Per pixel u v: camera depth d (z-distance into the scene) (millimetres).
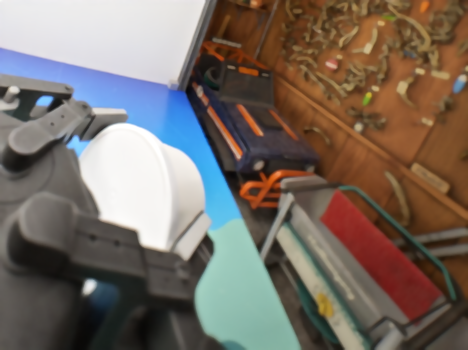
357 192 843
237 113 1233
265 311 272
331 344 713
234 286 292
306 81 1486
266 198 1057
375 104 1052
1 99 95
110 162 110
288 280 888
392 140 944
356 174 1037
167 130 606
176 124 646
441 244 714
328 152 1201
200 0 844
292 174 922
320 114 1317
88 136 122
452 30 854
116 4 798
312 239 664
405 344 404
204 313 256
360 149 1055
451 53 839
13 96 95
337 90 1226
